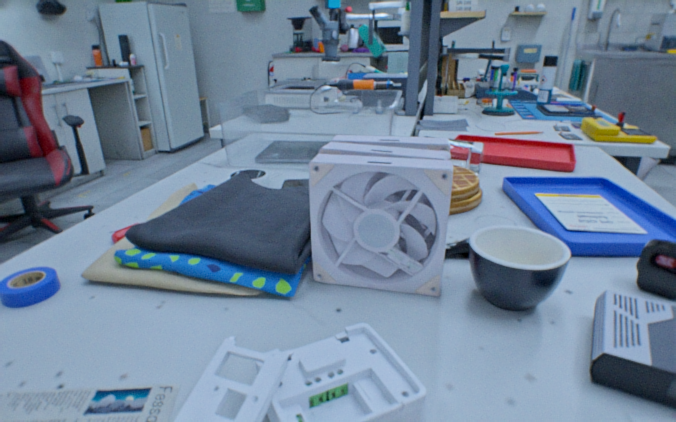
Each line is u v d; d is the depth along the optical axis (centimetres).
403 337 38.9
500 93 147.5
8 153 239.6
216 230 49.0
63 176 227.2
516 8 376.6
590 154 95.2
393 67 268.9
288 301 44.5
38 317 42.4
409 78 147.7
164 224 51.8
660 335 33.4
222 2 446.4
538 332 39.2
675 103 338.4
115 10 375.1
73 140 321.0
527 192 72.4
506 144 102.4
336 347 32.9
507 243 46.1
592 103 351.3
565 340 38.1
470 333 39.3
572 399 31.9
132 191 319.5
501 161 87.6
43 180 221.8
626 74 337.1
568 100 179.3
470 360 36.0
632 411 30.7
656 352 31.7
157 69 389.3
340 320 41.4
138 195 75.3
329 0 204.1
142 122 400.5
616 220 60.6
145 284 46.4
